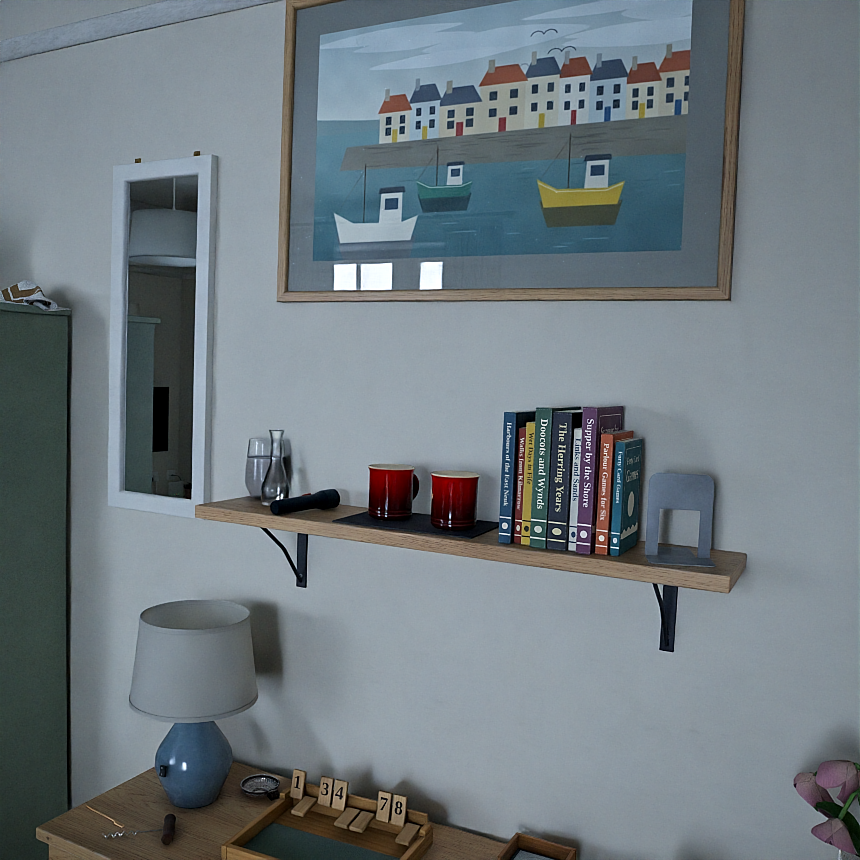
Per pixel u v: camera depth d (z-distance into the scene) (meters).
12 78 2.152
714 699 1.424
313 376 1.764
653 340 1.445
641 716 1.482
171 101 1.909
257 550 1.851
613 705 1.504
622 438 1.367
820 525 1.338
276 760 1.854
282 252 1.760
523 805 1.592
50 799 2.097
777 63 1.335
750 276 1.369
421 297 1.618
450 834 1.610
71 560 2.123
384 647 1.715
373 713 1.734
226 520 1.630
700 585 1.232
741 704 1.404
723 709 1.418
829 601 1.336
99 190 2.023
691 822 1.450
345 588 1.752
